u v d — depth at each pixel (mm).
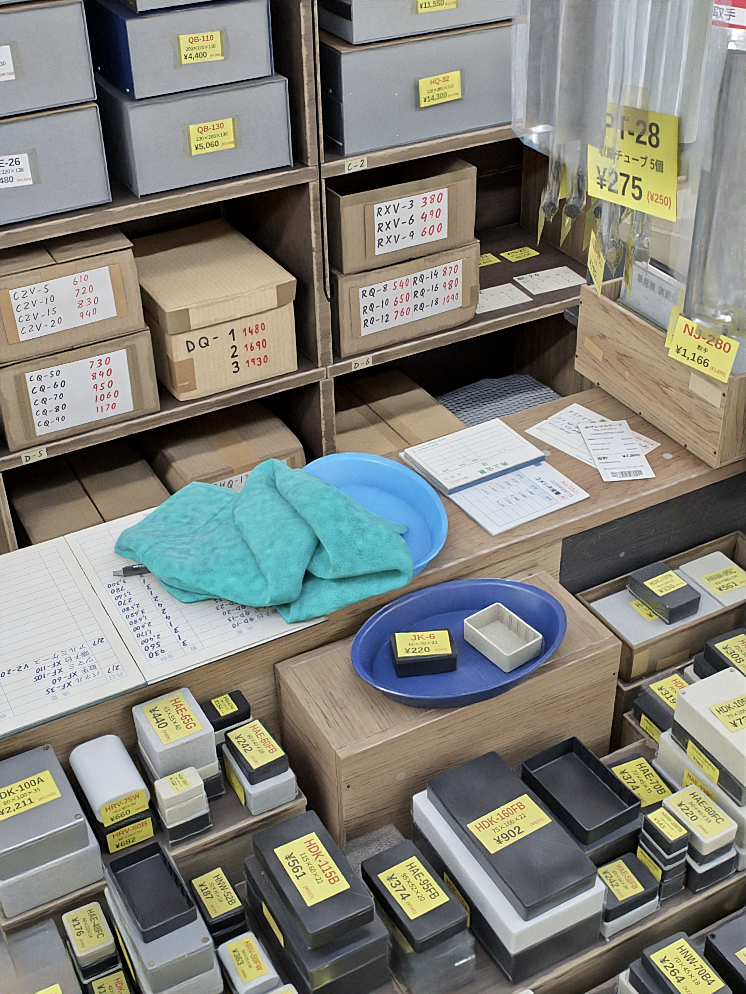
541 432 1469
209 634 1183
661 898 1140
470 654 1221
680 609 1347
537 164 2329
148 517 1334
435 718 1155
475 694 1150
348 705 1171
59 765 1096
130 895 1028
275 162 1792
